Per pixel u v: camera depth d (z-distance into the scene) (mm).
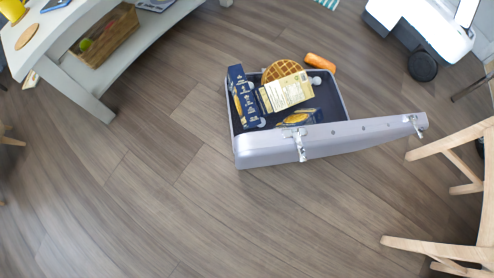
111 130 680
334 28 894
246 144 280
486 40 821
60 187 594
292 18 902
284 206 605
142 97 729
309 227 582
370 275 514
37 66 315
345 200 610
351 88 763
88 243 533
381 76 798
